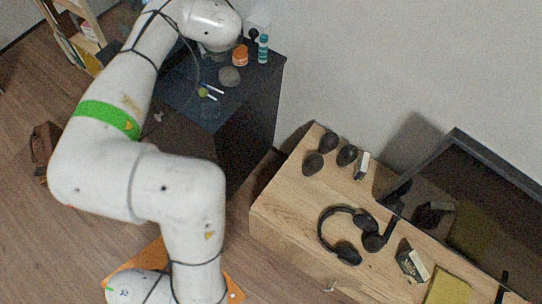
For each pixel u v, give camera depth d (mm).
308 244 865
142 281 606
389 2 592
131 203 361
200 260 422
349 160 931
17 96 1787
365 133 1020
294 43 903
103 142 381
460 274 803
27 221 1352
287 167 991
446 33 554
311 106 1108
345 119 1036
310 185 960
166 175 360
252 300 1228
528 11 403
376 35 687
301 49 905
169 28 545
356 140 1086
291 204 928
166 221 370
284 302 1225
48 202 1413
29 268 1230
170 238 395
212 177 367
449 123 731
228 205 1451
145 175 359
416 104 767
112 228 1366
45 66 1933
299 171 984
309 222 899
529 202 457
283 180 968
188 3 574
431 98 715
